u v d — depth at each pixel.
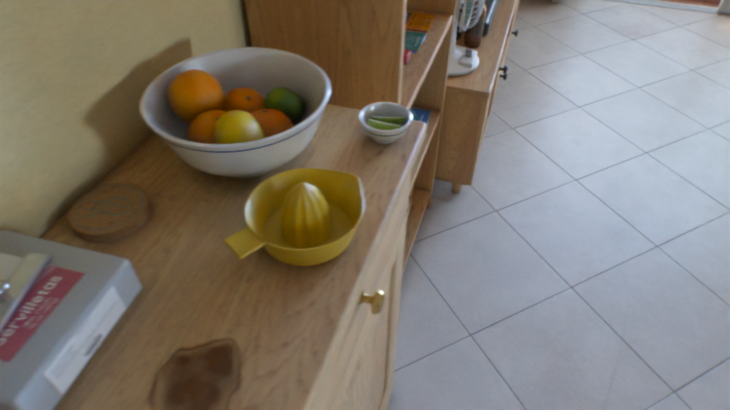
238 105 0.706
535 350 1.512
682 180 2.075
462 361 1.485
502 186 2.046
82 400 0.473
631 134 2.306
